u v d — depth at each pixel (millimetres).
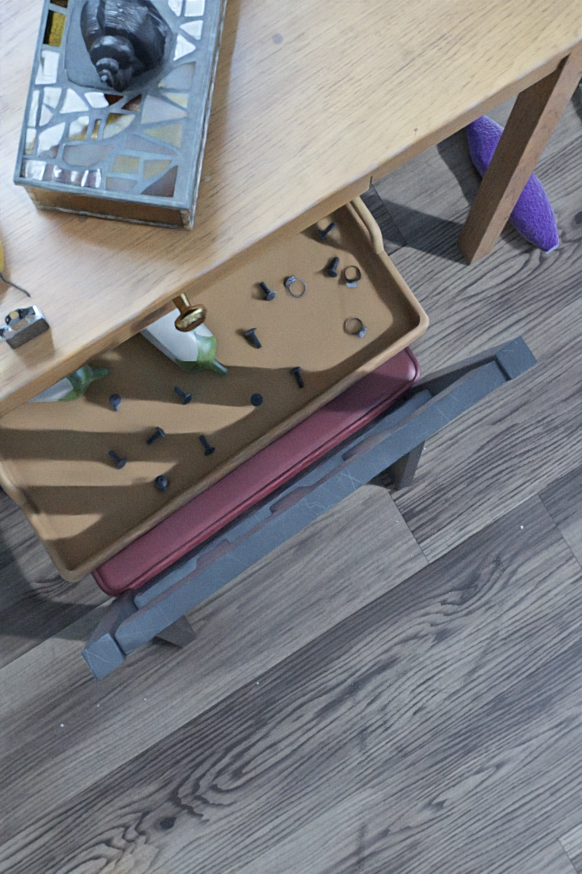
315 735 1736
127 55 974
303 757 1731
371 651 1754
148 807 1720
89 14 967
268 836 1715
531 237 1805
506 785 1727
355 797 1723
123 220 1065
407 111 1086
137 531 1287
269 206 1072
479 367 982
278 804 1721
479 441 1801
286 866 1709
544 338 1825
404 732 1737
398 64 1093
